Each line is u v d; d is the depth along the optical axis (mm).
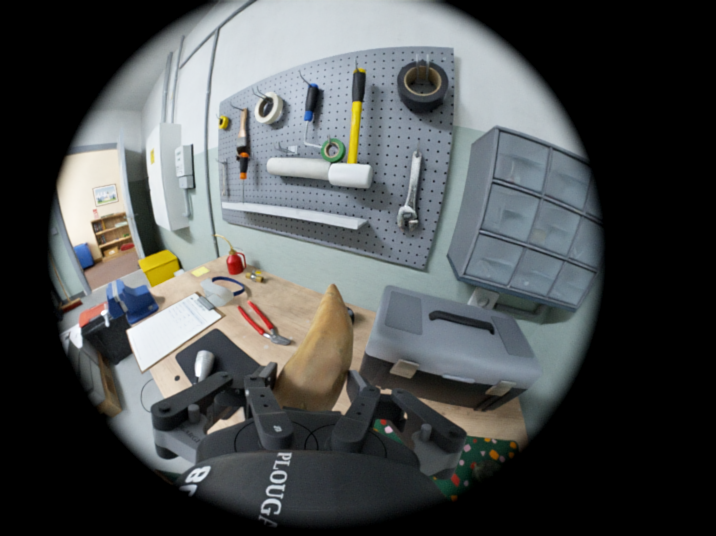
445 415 244
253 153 574
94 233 1750
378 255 495
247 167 560
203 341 392
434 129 309
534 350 292
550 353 225
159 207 1007
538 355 267
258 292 645
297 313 561
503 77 177
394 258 475
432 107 271
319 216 430
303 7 271
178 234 1346
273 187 586
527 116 189
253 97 483
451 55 204
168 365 297
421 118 312
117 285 357
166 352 325
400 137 354
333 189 487
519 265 222
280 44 372
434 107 272
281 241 689
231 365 347
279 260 734
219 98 581
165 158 804
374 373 315
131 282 1700
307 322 526
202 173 822
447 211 383
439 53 215
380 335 283
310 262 655
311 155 478
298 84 401
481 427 193
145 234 1991
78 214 1432
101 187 1757
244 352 390
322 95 389
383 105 337
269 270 793
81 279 1085
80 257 1503
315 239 579
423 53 231
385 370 297
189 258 1363
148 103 1076
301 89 405
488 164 210
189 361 325
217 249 978
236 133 579
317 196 519
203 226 998
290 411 64
